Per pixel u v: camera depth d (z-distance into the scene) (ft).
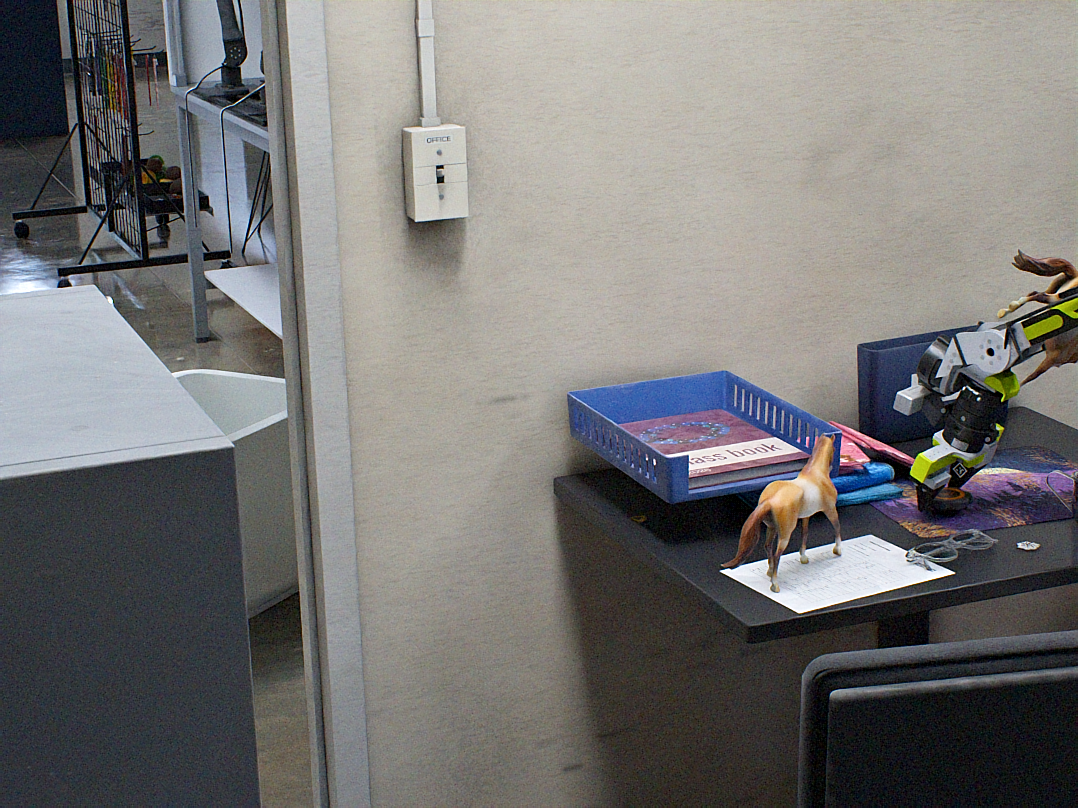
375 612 9.541
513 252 9.345
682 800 10.440
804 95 9.694
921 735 6.244
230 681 3.948
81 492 3.746
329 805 9.825
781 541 8.115
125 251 27.178
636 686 10.169
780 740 10.572
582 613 9.951
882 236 10.045
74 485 3.738
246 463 14.184
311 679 9.655
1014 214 10.296
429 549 9.563
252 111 18.783
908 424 9.996
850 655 6.264
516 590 9.786
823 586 8.210
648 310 9.673
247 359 21.539
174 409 4.077
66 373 4.371
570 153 9.327
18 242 27.983
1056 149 10.291
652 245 9.596
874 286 10.099
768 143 9.687
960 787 6.335
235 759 3.993
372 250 9.094
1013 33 10.031
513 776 10.036
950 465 9.637
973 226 10.224
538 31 9.125
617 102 9.350
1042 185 10.314
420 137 8.890
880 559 8.482
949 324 10.317
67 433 3.939
